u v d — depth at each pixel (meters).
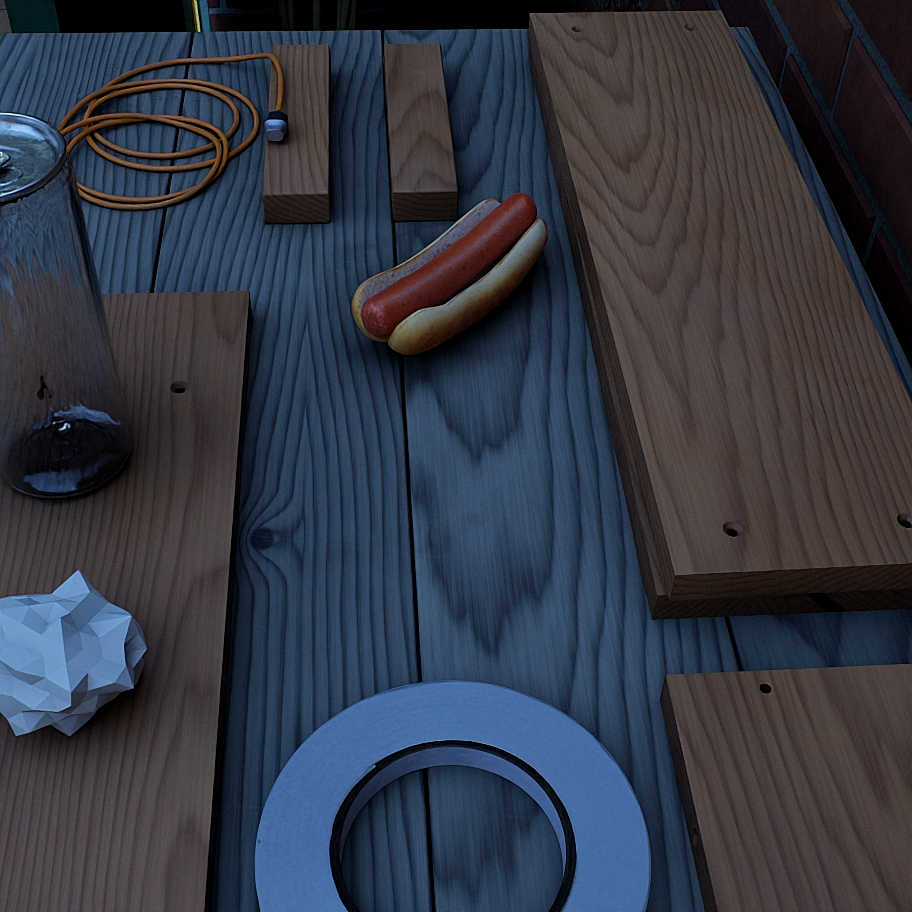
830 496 0.518
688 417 0.549
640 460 0.539
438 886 0.430
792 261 0.630
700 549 0.496
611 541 0.540
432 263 0.613
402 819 0.447
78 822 0.425
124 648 0.444
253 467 0.565
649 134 0.709
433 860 0.437
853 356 0.580
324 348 0.623
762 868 0.421
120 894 0.408
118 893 0.409
